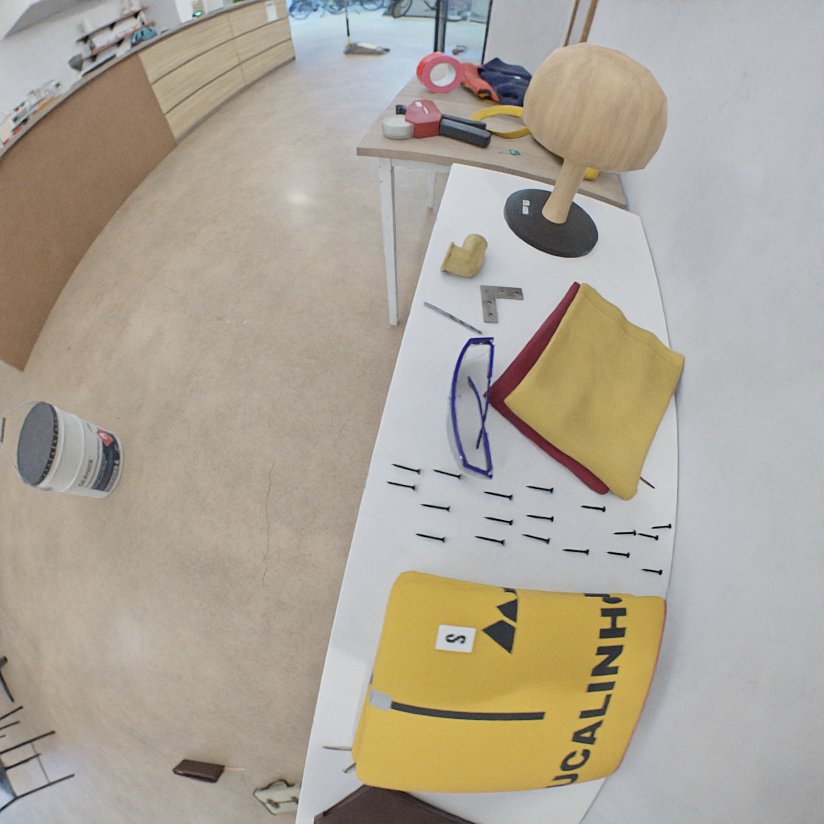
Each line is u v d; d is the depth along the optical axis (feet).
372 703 0.739
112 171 4.754
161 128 5.489
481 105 2.241
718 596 0.760
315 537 3.514
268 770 2.449
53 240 3.962
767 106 0.428
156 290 4.589
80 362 4.148
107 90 3.074
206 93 6.187
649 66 1.204
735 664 0.544
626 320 1.367
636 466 1.100
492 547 1.091
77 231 4.559
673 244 1.366
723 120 0.740
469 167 1.747
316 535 3.522
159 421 3.871
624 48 1.459
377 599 1.028
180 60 4.412
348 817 0.627
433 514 1.124
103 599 3.015
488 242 1.524
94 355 4.191
